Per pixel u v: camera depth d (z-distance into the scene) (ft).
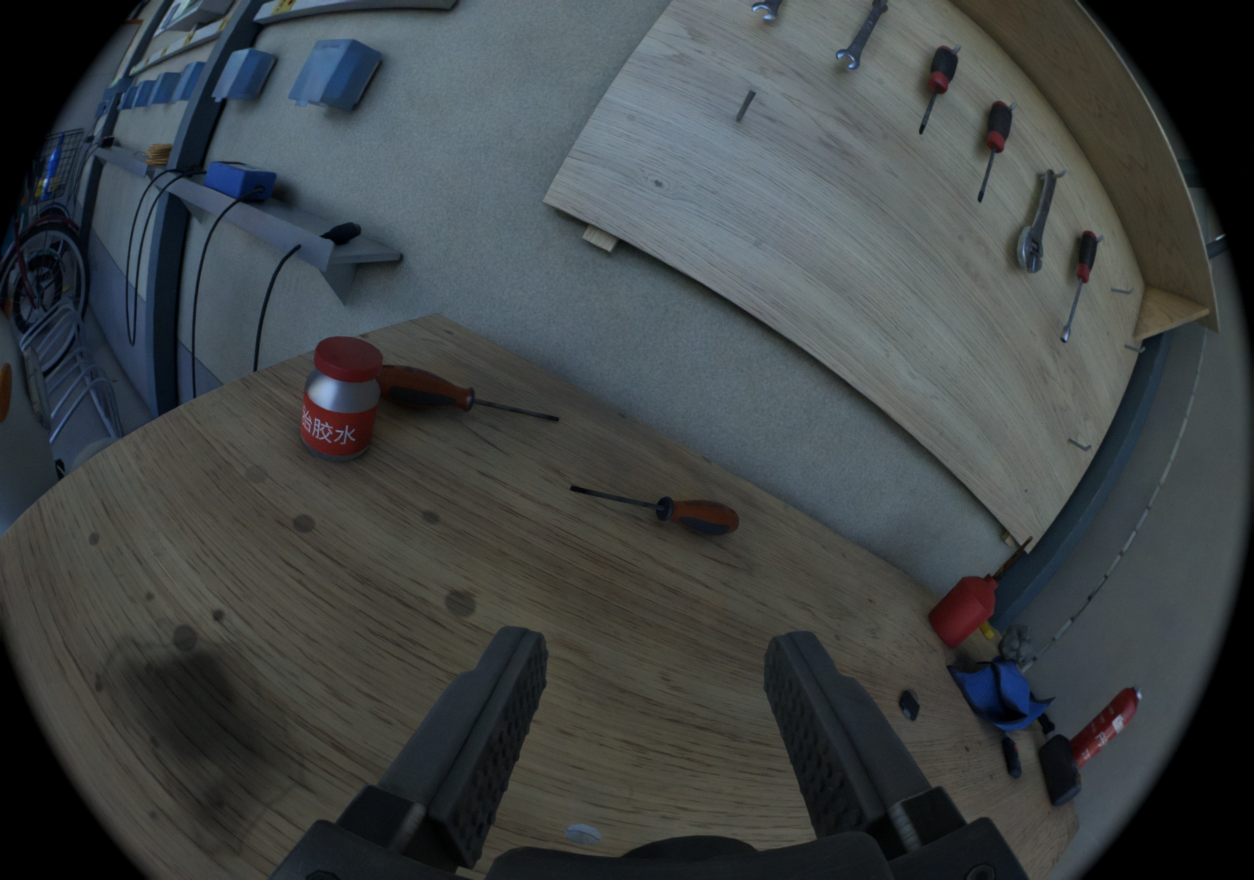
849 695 0.181
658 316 1.623
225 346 1.967
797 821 0.384
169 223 1.362
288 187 1.490
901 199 1.140
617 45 1.139
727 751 0.482
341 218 1.563
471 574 0.570
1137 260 0.695
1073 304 0.966
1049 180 0.775
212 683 0.216
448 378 1.020
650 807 0.364
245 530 0.388
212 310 1.864
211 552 0.328
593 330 1.681
